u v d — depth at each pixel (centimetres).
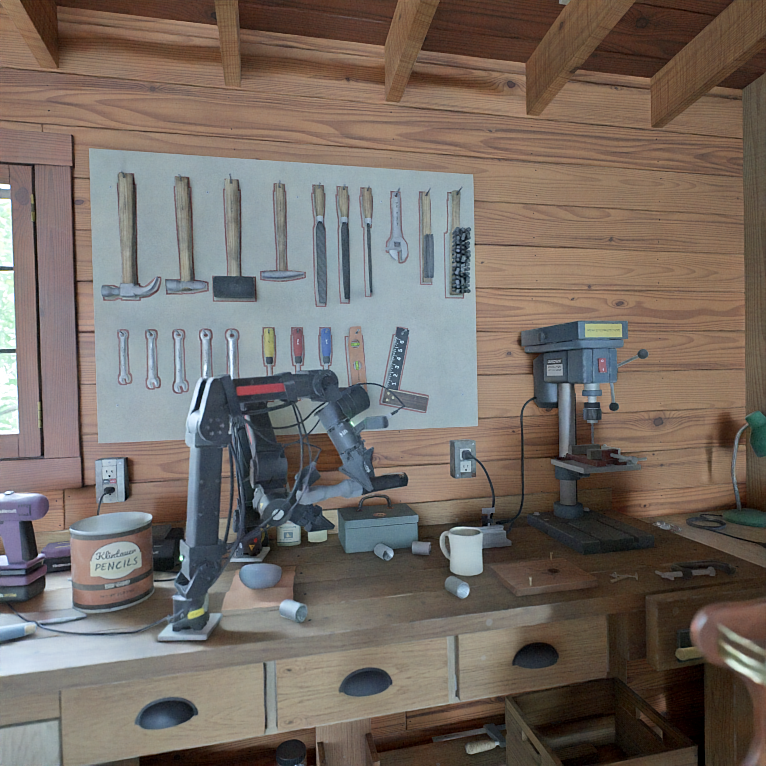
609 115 177.2
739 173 189.3
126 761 126.9
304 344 151.9
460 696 104.4
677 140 183.3
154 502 146.5
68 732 88.6
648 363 181.7
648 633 107.9
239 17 146.3
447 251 161.4
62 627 99.8
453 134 164.9
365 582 118.4
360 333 153.6
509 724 145.4
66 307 139.3
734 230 189.1
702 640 55.8
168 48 145.9
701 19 154.9
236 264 144.2
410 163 161.8
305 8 144.3
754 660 51.8
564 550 136.8
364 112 158.5
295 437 155.0
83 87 141.3
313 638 94.8
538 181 171.6
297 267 151.2
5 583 110.9
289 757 139.6
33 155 137.1
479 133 166.8
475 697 105.1
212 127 148.8
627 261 179.3
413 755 153.2
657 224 181.9
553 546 140.1
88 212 141.9
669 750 125.2
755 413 170.4
